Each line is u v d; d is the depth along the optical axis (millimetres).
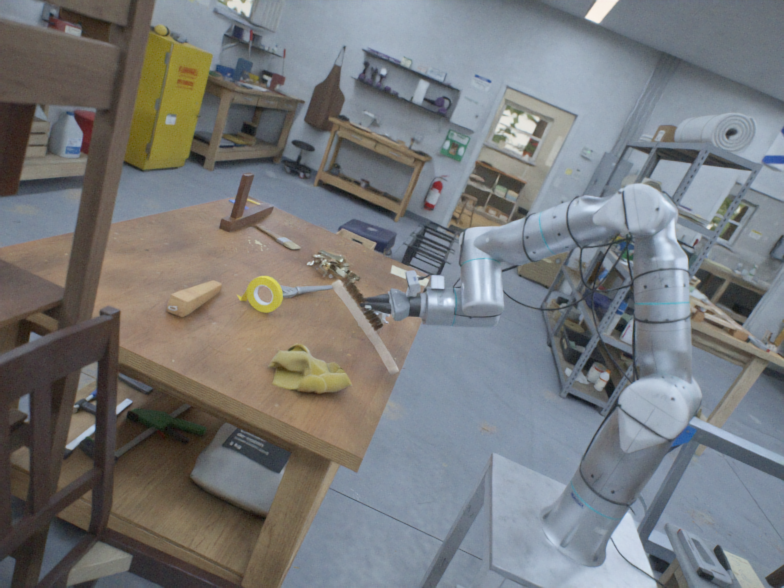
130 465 1476
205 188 4792
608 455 1043
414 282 1250
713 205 6371
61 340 776
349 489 2024
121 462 1474
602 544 1089
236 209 1885
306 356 1171
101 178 808
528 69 6305
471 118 6436
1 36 573
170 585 1039
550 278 6417
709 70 5965
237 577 1316
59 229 3018
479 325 1313
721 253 9683
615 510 1053
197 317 1268
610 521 1063
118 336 901
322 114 6731
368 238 4591
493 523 1092
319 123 6768
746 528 2949
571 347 3944
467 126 6471
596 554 1097
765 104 5977
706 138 3236
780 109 5965
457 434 2674
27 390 754
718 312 3650
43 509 854
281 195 5604
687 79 6042
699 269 9831
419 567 1814
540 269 6419
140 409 1651
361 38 6540
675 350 1036
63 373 813
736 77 5803
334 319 1552
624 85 6173
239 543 1386
